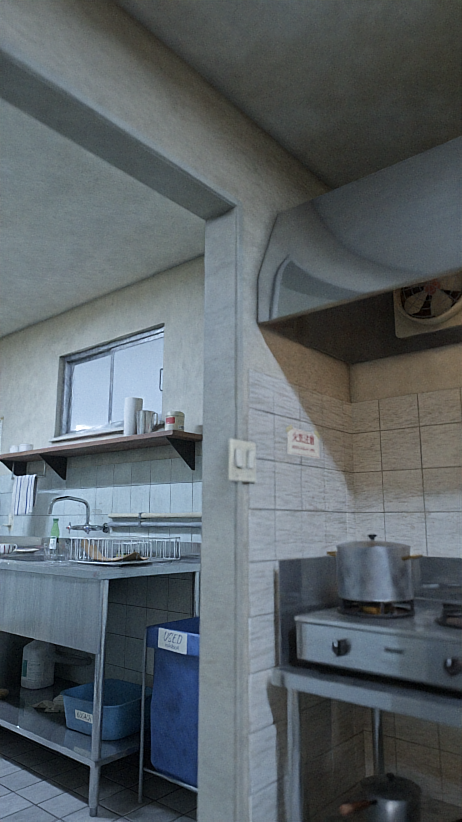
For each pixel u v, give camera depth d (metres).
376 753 1.905
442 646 1.366
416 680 1.401
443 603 1.609
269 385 1.827
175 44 1.646
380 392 2.173
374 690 1.412
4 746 2.635
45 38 1.313
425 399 2.049
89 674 3.021
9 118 1.951
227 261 1.789
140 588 2.866
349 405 2.230
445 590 1.890
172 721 2.064
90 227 2.670
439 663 1.364
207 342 1.792
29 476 3.466
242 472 1.651
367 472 2.154
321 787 1.774
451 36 1.614
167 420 2.695
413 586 1.961
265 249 1.914
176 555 2.562
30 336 3.985
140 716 2.321
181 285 3.020
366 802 1.583
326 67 1.726
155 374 3.135
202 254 2.933
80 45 1.392
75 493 3.350
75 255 2.951
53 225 2.654
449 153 1.575
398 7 1.524
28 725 2.385
